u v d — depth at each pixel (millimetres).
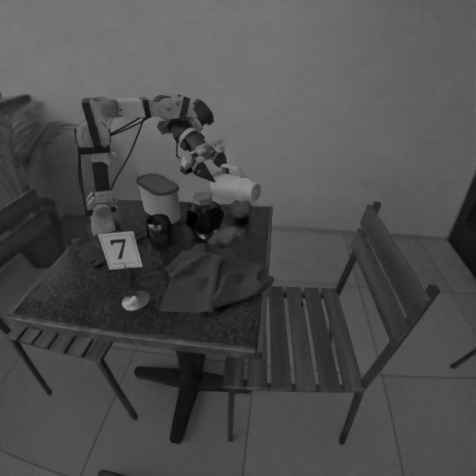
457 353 1362
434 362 1332
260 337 601
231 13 1580
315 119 1867
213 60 1742
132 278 754
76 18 1661
